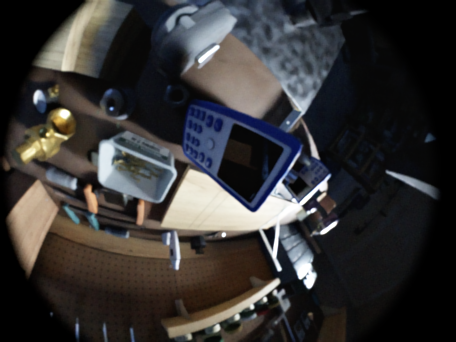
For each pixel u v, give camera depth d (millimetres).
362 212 1098
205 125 125
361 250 857
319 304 401
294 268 474
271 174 91
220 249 548
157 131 152
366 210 1036
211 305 281
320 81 214
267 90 151
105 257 210
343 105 1169
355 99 1099
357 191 1286
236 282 421
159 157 141
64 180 101
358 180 1270
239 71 124
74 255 126
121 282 188
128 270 236
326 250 1445
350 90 956
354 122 1240
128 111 112
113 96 82
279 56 164
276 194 353
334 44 111
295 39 127
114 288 157
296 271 458
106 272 177
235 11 82
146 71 92
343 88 932
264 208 397
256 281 443
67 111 58
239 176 115
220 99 148
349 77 779
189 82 121
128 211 245
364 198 1128
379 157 833
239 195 123
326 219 462
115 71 69
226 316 199
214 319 180
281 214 529
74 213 179
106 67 53
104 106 83
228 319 208
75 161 114
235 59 111
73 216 171
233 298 340
